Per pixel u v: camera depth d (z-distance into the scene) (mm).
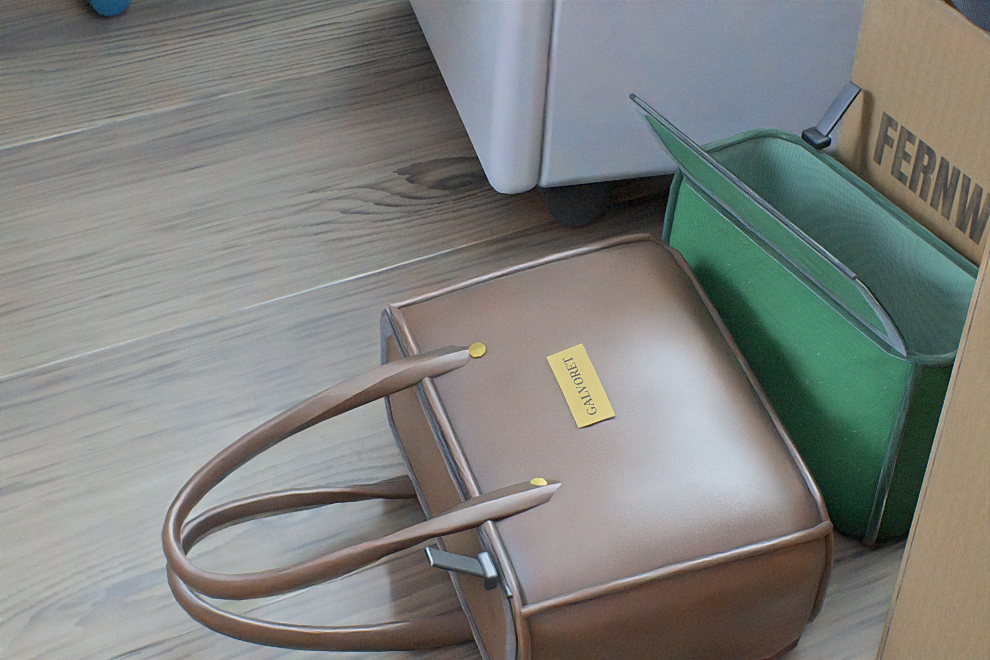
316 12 1276
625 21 984
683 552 779
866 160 970
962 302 899
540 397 823
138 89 1191
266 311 1026
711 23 998
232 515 856
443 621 845
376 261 1065
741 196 846
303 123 1170
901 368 839
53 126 1154
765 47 1017
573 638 778
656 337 838
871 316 821
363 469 934
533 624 770
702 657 816
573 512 786
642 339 837
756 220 857
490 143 1023
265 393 974
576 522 783
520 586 771
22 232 1069
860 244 962
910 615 803
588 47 988
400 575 880
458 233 1090
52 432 943
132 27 1249
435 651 845
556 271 882
